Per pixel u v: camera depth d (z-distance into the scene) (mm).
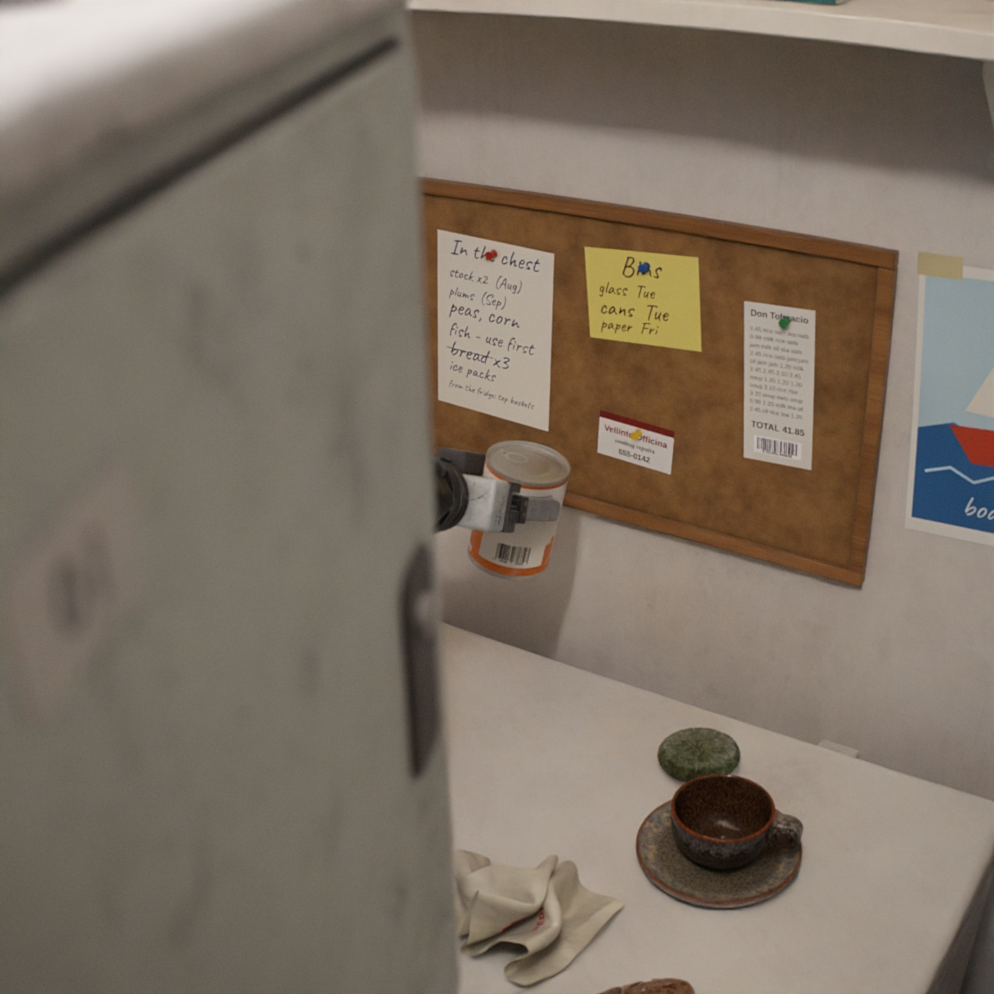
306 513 238
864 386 1274
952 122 1128
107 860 165
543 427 1514
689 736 1386
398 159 282
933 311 1210
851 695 1436
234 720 209
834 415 1305
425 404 322
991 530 1263
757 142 1243
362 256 261
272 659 225
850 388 1284
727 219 1295
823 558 1378
